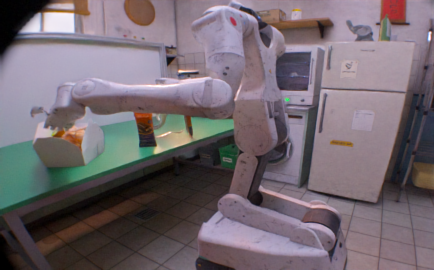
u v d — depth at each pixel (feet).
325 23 6.019
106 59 4.824
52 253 3.856
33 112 1.940
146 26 7.570
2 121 3.367
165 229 4.807
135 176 6.611
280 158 6.612
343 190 5.922
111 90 1.667
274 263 2.746
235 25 1.854
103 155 3.013
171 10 8.253
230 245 2.882
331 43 4.751
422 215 5.194
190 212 5.468
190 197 6.182
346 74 4.859
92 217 5.136
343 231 4.736
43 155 2.432
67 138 2.628
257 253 2.784
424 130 6.165
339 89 5.253
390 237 4.470
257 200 3.453
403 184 5.639
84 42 4.292
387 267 3.672
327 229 2.799
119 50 5.033
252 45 2.335
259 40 2.330
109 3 6.189
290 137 6.380
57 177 2.281
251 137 2.699
